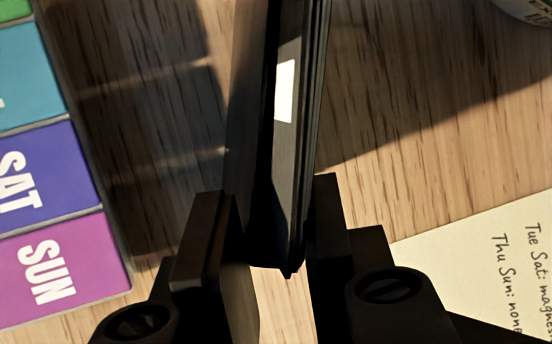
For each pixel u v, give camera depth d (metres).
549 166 0.241
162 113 0.214
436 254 0.241
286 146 0.112
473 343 0.090
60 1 0.202
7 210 0.189
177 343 0.093
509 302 0.250
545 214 0.244
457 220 0.240
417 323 0.086
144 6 0.206
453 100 0.229
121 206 0.219
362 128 0.226
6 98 0.182
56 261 0.195
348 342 0.096
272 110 0.131
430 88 0.227
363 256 0.116
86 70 0.208
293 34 0.108
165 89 0.213
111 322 0.099
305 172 0.109
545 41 0.229
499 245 0.244
